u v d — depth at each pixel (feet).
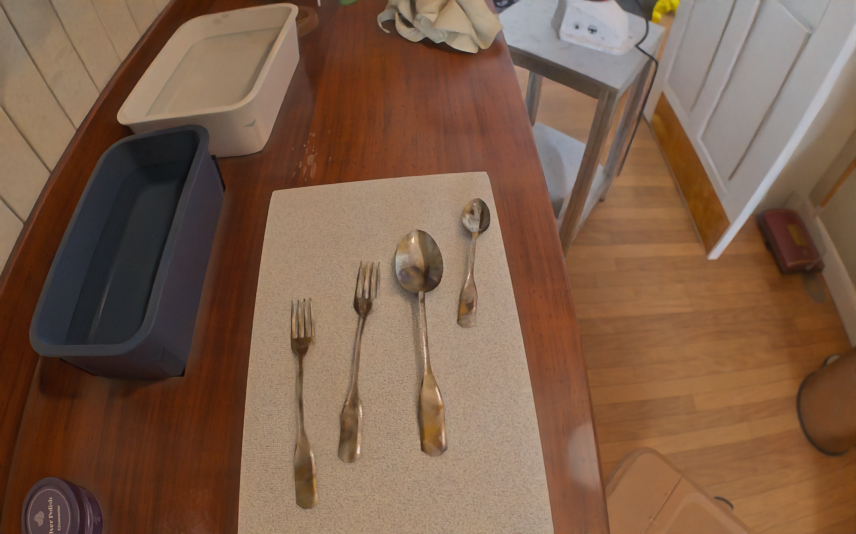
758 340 4.366
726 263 4.931
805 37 2.858
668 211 5.393
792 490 3.452
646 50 3.312
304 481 1.168
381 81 2.139
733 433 3.863
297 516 1.126
